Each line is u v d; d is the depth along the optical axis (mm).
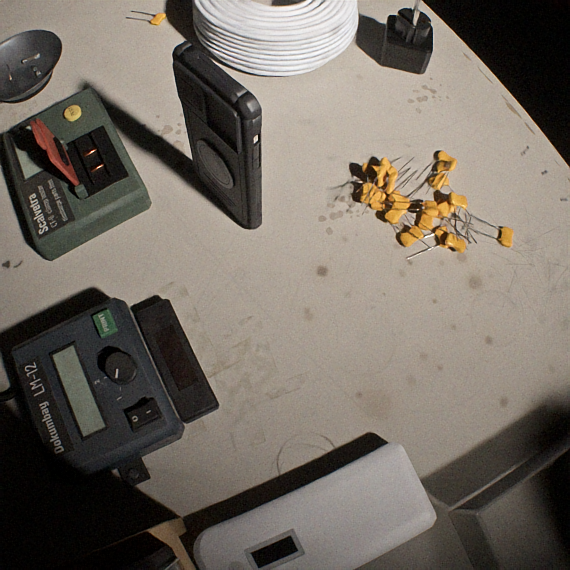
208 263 409
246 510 340
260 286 403
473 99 485
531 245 423
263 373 377
